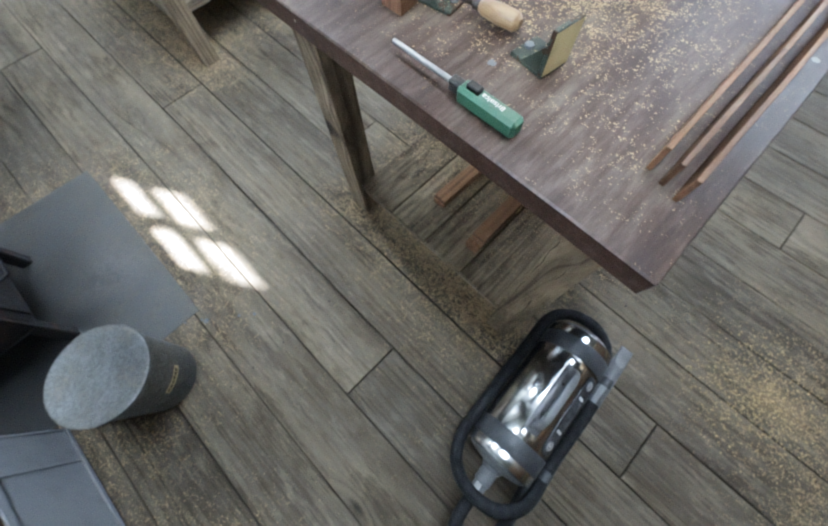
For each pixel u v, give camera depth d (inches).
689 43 21.61
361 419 44.03
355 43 22.11
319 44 23.80
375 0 23.55
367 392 45.16
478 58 21.46
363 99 62.73
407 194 46.35
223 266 51.70
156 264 51.84
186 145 59.78
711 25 22.12
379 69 21.26
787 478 41.03
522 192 18.83
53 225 54.46
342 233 53.25
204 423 44.12
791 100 19.86
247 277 51.02
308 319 48.68
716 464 41.60
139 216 54.96
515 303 35.18
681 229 17.13
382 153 58.38
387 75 21.07
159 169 58.10
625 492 40.72
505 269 42.42
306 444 43.10
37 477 36.99
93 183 57.13
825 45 21.33
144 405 38.46
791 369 45.29
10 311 40.88
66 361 37.33
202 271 51.47
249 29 69.82
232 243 53.01
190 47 68.24
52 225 54.46
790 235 52.01
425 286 50.09
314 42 24.13
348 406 44.60
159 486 41.75
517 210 43.85
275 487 41.50
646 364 45.75
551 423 34.28
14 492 34.27
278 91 63.79
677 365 45.64
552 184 18.16
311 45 28.19
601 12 22.76
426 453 42.54
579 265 22.37
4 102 63.75
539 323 41.28
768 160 56.70
